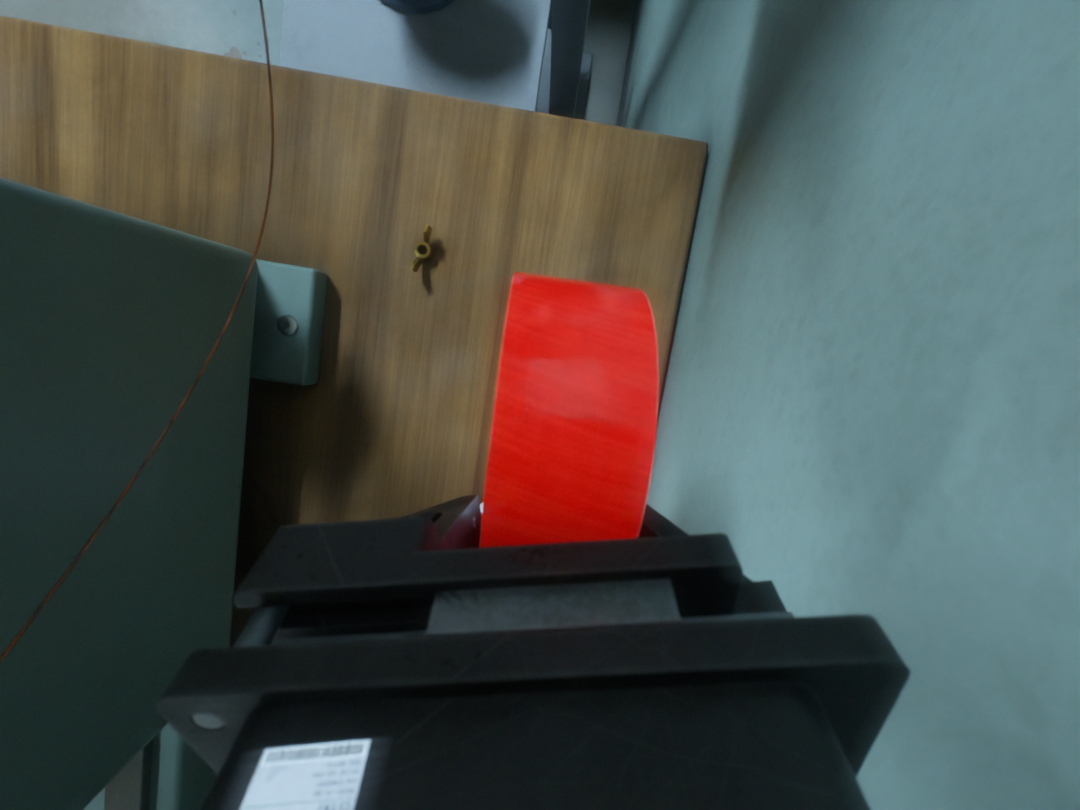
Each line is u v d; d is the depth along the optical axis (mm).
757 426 199
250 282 262
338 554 86
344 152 320
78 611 187
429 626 75
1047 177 95
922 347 119
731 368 235
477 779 57
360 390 342
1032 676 84
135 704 225
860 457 135
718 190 297
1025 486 90
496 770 58
